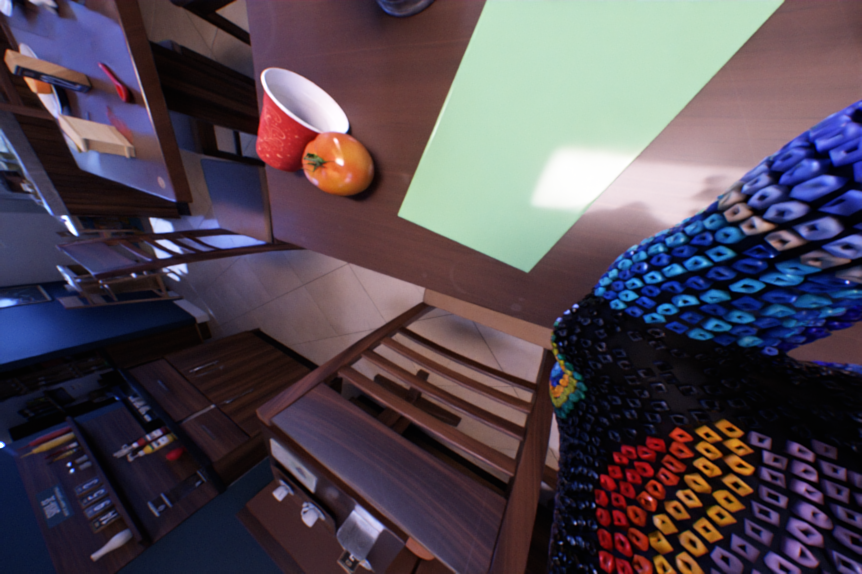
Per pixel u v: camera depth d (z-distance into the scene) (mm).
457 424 1464
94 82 523
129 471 1474
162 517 1313
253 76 1246
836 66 121
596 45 150
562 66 161
